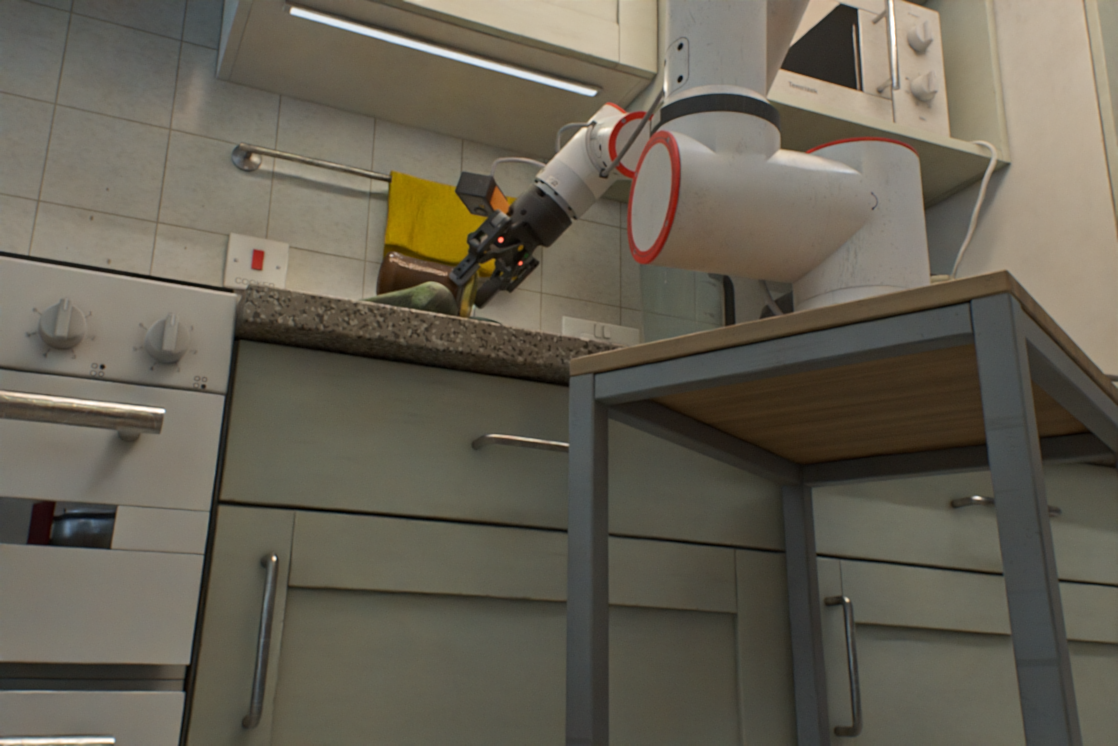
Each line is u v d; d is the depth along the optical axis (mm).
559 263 1842
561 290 1829
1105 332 1578
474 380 1082
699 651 1108
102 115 1591
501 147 1855
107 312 937
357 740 948
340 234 1690
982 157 1768
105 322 934
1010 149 1793
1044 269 1692
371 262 1698
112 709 845
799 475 1165
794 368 779
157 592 880
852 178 948
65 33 1604
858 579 1206
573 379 884
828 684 1152
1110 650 1336
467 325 1051
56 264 935
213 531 951
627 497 1116
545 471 1086
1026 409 672
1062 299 1654
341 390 1022
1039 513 651
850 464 1140
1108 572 1362
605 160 1310
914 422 1001
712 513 1153
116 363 928
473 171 1823
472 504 1044
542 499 1076
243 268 1602
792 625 1131
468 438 1061
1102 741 1290
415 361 1066
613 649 1070
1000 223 1787
